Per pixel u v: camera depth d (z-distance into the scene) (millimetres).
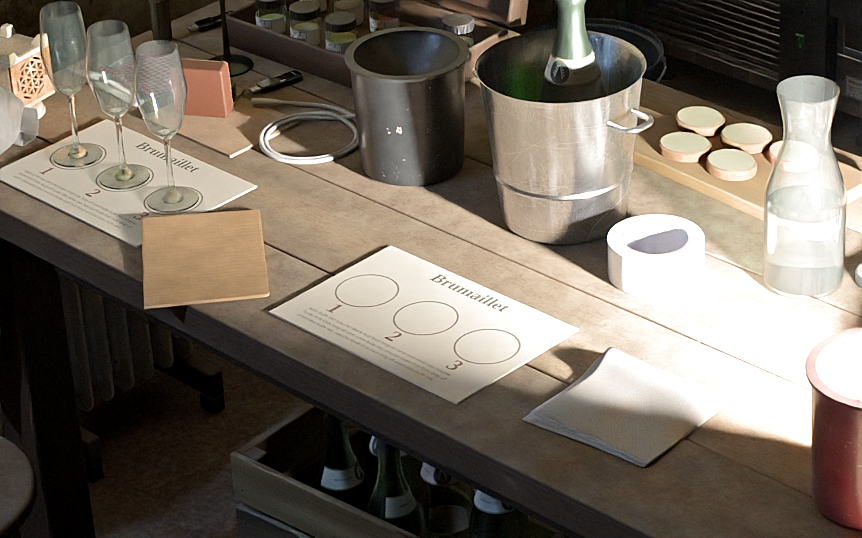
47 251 3163
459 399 2773
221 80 3350
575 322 2905
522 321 2908
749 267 2993
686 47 5031
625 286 2952
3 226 3218
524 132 2973
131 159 3304
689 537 2537
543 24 4965
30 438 3518
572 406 2745
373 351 2867
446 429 2728
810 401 2739
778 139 3232
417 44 3233
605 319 2907
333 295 2978
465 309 2937
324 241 3095
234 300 2984
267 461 3585
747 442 2678
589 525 2606
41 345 3458
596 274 2996
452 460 2730
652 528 2554
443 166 3200
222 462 4041
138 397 4218
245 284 3007
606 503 2595
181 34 3639
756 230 3068
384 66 3216
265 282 3008
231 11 3675
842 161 3211
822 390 2470
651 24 5080
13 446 3283
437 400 2778
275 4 3563
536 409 2744
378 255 3055
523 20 3513
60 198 3220
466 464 2715
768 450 2663
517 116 2965
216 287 3004
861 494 2501
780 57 4856
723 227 3078
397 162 3184
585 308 2930
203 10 3709
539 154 2983
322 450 3736
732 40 4950
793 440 2676
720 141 3225
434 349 2865
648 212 3119
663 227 3002
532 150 2983
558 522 2641
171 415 4166
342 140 3325
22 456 3262
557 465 2659
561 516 2634
